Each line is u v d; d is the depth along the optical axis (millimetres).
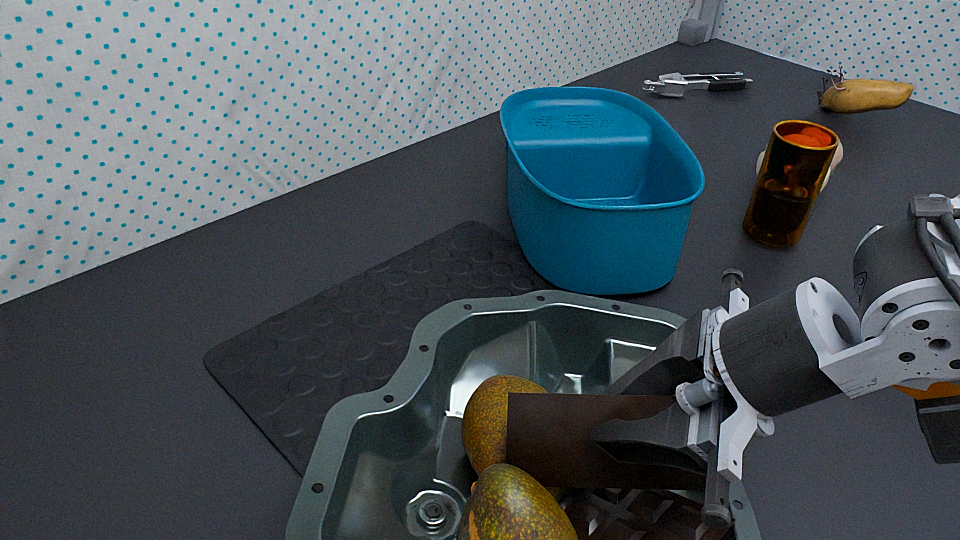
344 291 668
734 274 435
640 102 814
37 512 474
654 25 1208
